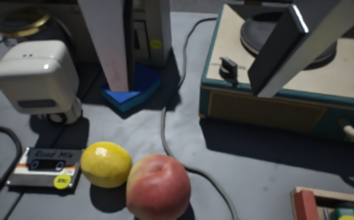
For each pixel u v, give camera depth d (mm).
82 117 399
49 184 307
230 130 369
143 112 402
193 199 299
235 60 338
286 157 334
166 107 402
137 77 422
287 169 321
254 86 89
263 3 2264
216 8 2232
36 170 323
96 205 298
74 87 345
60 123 371
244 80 309
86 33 437
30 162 332
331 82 300
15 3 409
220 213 286
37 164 330
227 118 356
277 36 74
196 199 299
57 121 371
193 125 379
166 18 437
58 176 313
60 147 360
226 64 307
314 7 61
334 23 59
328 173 315
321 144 346
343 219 237
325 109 294
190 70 472
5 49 551
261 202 293
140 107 410
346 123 292
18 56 302
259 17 394
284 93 295
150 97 425
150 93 419
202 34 561
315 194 275
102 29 57
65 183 307
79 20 417
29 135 378
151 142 360
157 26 404
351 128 287
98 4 51
